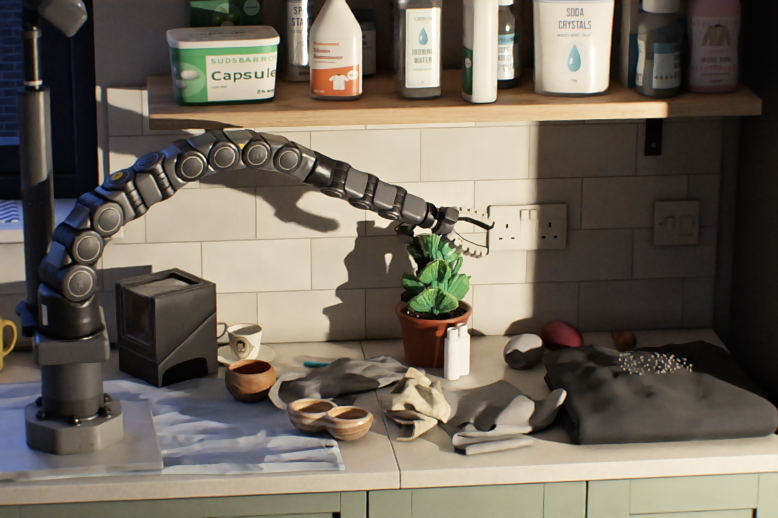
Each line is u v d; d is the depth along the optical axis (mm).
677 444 3667
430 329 3964
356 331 4128
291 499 3571
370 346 4104
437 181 4059
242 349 3992
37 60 3541
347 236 4070
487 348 4097
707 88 3821
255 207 4033
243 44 3701
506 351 3994
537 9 3779
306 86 3862
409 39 3733
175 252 4041
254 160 3618
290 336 4116
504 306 4148
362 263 4089
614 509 3644
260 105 3732
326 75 3751
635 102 3766
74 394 3574
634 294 4171
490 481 3579
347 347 4099
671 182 4113
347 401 3839
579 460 3602
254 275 4072
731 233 4168
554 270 4138
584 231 4122
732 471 3625
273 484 3536
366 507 3611
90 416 3596
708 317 4203
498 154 4057
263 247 4058
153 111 3690
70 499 3503
